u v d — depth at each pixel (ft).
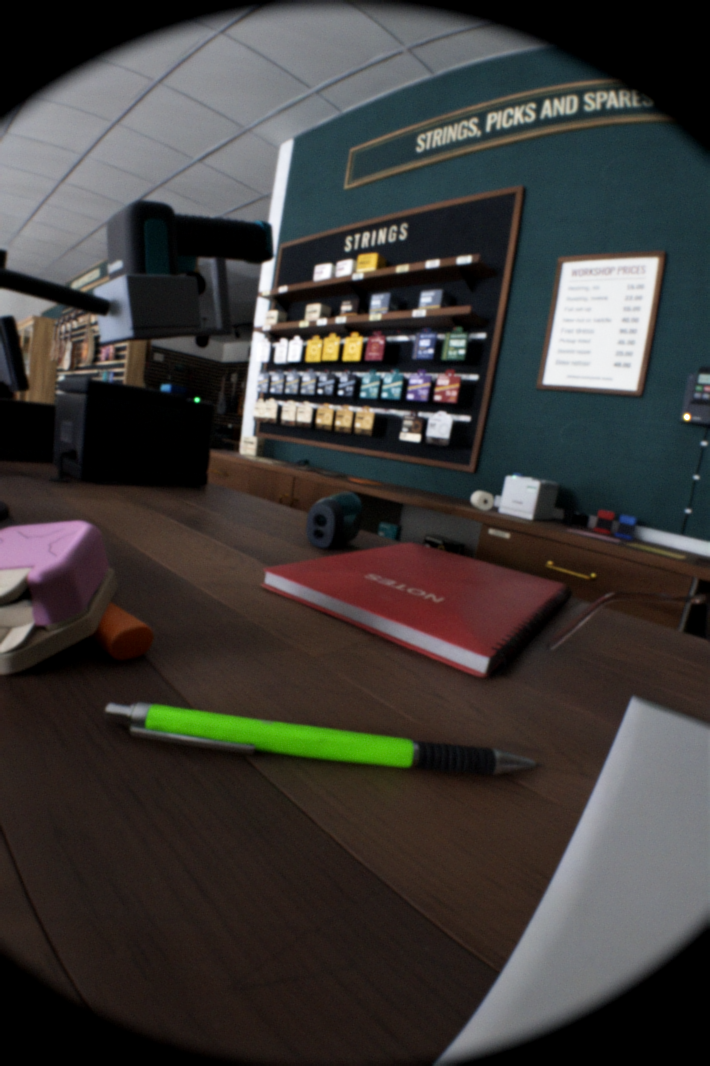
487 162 5.958
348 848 0.362
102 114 8.059
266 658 0.664
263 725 0.462
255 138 8.841
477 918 0.308
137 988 0.225
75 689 0.510
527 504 4.978
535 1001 0.242
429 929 0.296
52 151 9.492
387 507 6.936
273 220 9.194
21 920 0.245
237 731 0.454
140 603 0.784
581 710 0.643
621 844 0.390
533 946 0.286
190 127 8.569
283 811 0.391
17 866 0.285
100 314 1.261
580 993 0.245
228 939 0.270
